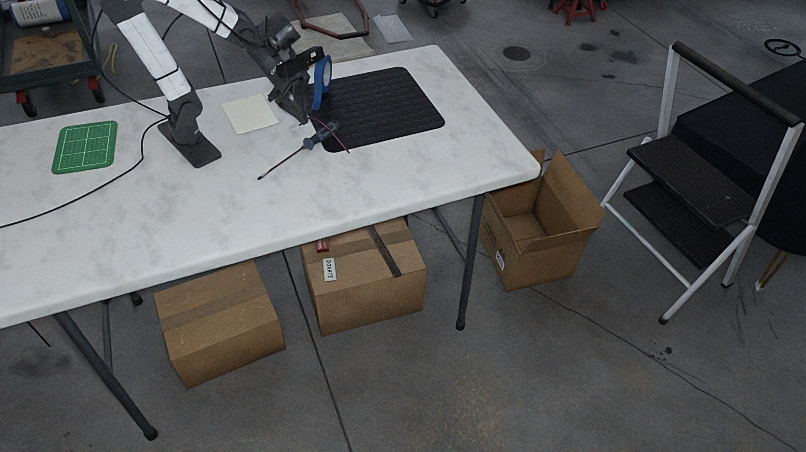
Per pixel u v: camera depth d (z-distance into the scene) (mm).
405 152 1311
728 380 1739
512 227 2151
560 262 1898
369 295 1716
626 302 1932
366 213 1175
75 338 1187
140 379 1686
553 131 2586
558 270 1935
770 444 1604
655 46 3153
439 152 1315
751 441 1608
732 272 1887
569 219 1928
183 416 1612
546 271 1916
